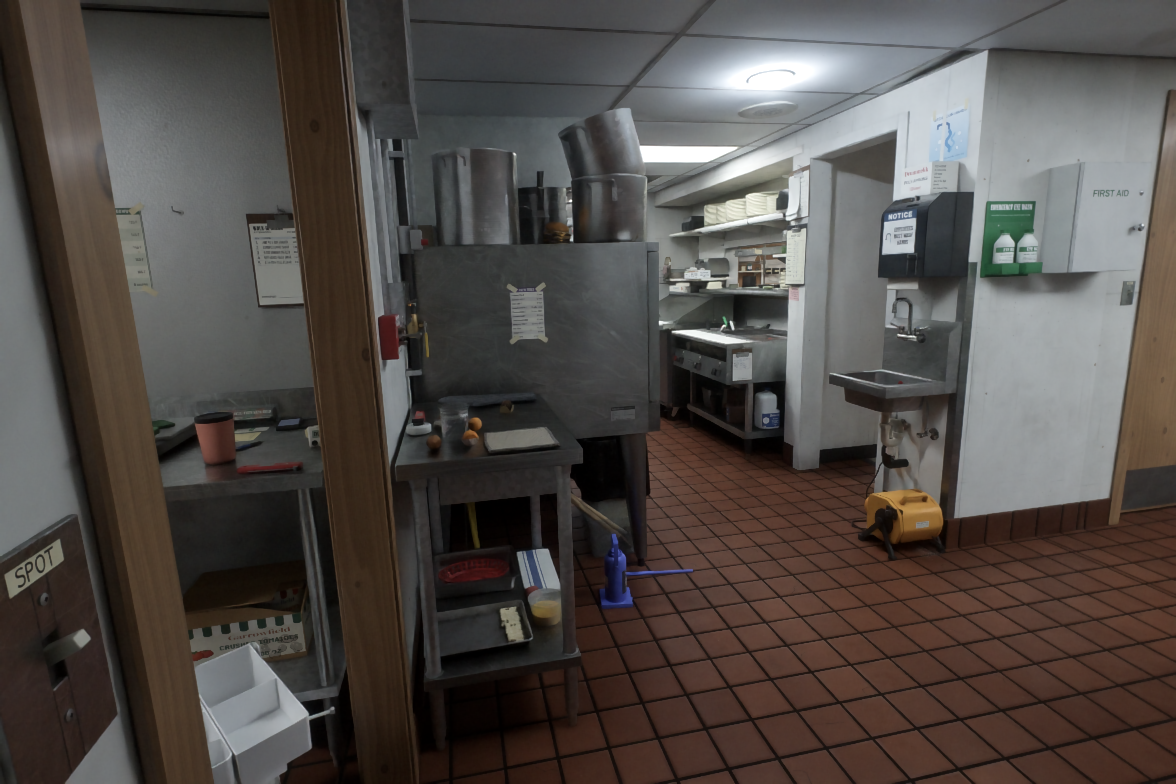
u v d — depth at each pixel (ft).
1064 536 9.704
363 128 5.055
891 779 5.225
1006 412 9.218
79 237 0.985
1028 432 9.377
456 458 5.138
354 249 4.331
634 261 8.235
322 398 4.468
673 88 9.308
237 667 4.839
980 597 8.018
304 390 6.992
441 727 5.639
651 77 8.761
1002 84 8.196
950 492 9.259
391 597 4.856
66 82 0.980
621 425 8.627
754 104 10.316
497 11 6.415
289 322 6.939
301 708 4.157
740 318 18.589
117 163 6.310
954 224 8.449
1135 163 8.297
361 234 4.338
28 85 0.897
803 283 12.550
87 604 0.977
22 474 0.874
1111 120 8.674
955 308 8.885
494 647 5.867
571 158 8.383
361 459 4.609
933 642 7.097
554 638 6.065
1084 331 9.254
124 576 1.051
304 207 4.214
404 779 5.172
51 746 0.873
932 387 8.862
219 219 6.601
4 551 0.830
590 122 8.024
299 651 5.786
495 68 8.141
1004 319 8.902
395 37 4.700
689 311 17.509
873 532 9.604
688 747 5.651
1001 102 8.242
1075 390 9.424
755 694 6.327
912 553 9.304
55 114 0.946
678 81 8.985
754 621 7.643
